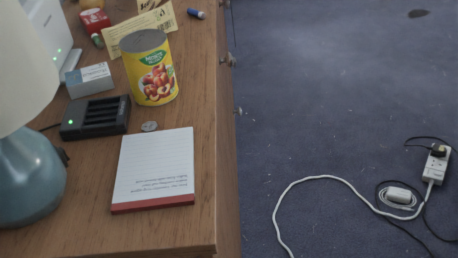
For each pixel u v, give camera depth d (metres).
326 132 1.716
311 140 1.690
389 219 1.381
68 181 0.627
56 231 0.561
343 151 1.628
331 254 1.307
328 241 1.342
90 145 0.683
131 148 0.656
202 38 0.906
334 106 1.832
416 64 2.003
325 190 1.495
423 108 1.767
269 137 1.727
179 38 0.916
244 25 2.451
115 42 0.856
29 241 0.553
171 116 0.718
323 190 1.496
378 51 2.116
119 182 0.605
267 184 1.542
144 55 0.683
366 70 2.006
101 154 0.664
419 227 1.348
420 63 2.005
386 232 1.346
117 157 0.655
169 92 0.741
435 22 2.269
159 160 0.630
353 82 1.946
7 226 0.562
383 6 2.458
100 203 0.589
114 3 1.085
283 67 2.092
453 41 2.117
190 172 0.606
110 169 0.637
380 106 1.803
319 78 1.995
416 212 1.391
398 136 1.659
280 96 1.922
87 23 0.947
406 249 1.295
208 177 0.606
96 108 0.727
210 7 1.013
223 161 0.877
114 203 0.576
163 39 0.703
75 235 0.553
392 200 1.428
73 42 0.949
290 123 1.778
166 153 0.640
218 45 1.088
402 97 1.833
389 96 1.846
